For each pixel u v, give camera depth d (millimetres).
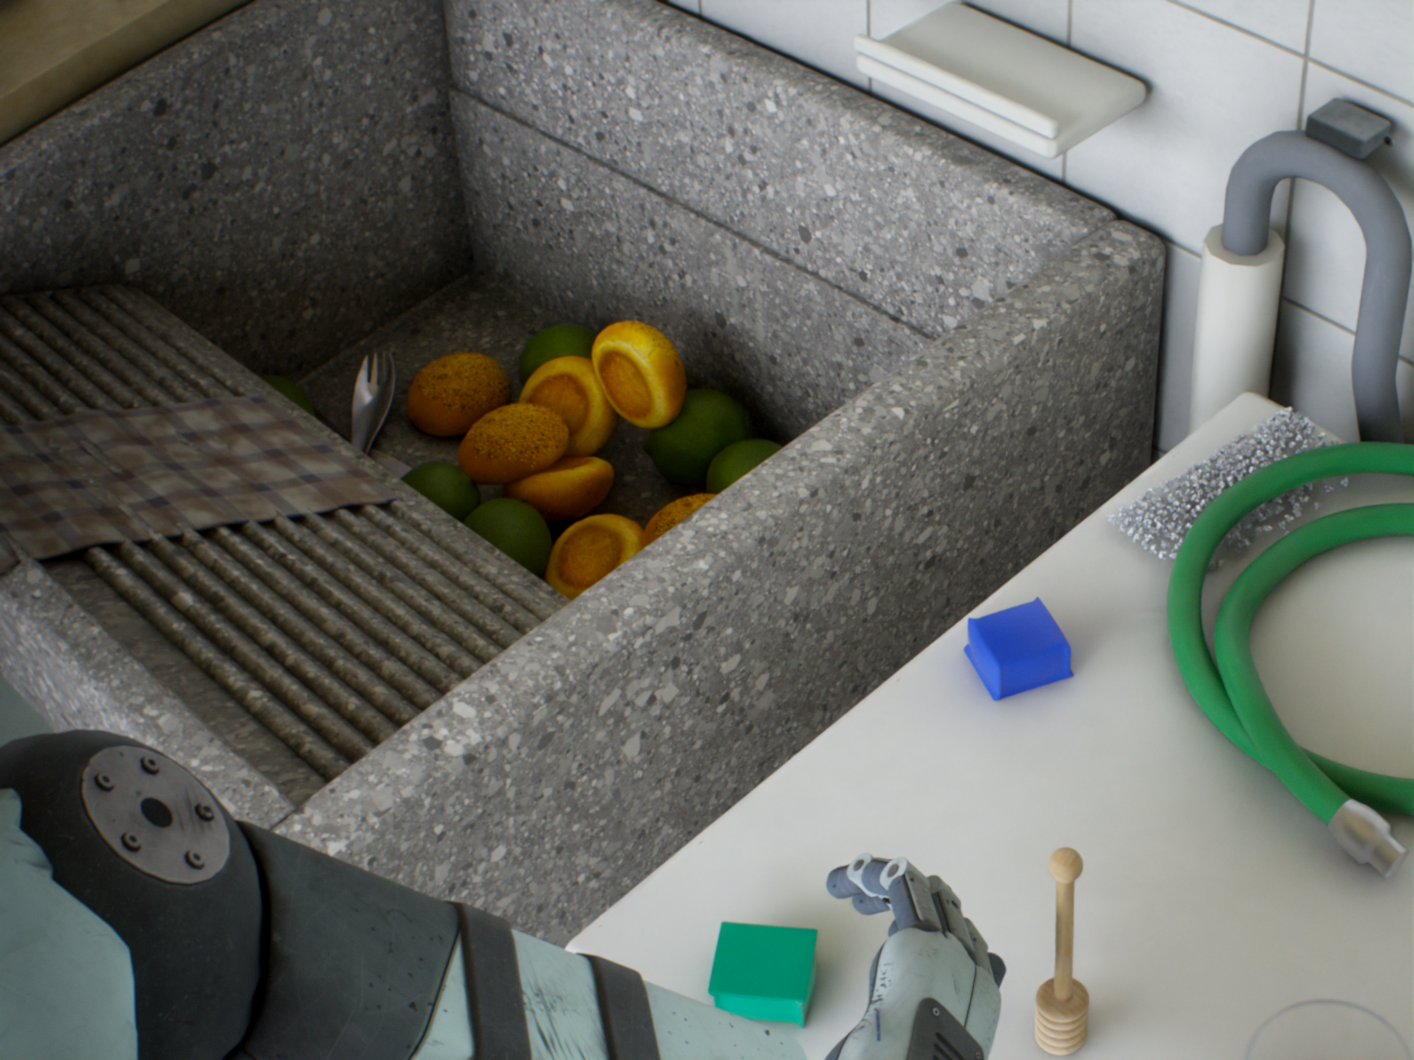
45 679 1008
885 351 1379
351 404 1557
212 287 1455
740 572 1041
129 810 450
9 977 399
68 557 1046
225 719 971
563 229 1546
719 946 865
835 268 1370
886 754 961
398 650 1076
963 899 910
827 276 1380
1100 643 1008
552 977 541
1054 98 1132
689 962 884
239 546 1109
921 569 1173
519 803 991
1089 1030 868
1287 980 887
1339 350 1181
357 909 505
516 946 540
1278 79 1095
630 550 1393
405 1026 490
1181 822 940
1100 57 1167
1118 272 1183
